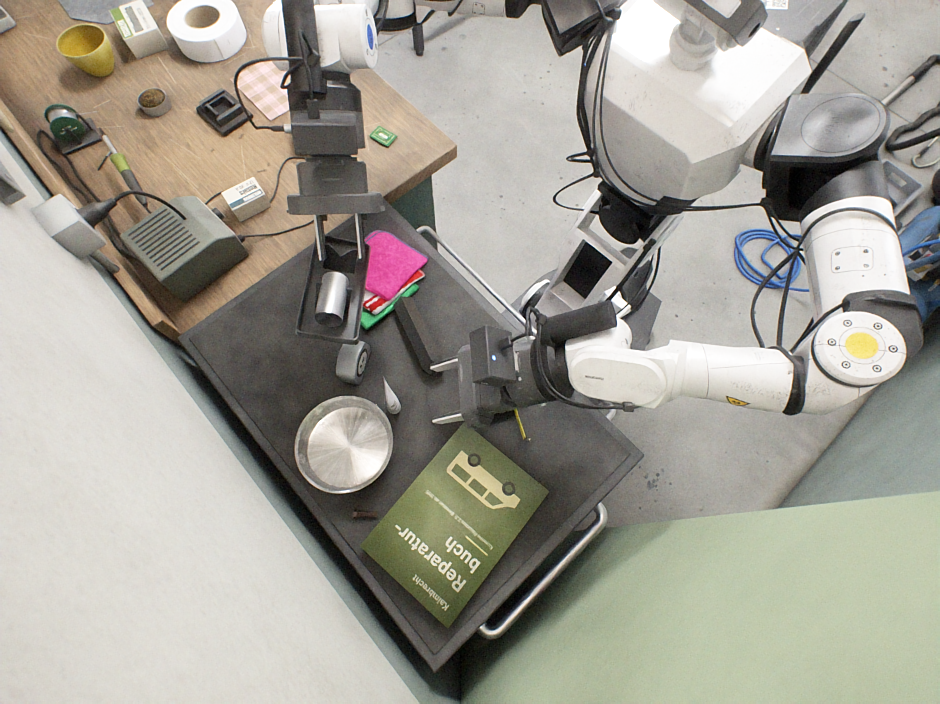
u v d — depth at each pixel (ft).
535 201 7.008
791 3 2.126
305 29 1.761
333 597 2.103
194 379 2.850
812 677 0.866
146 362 2.260
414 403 2.744
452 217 6.886
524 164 7.232
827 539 1.172
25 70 3.757
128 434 1.521
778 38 2.101
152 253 2.883
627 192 2.850
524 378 2.117
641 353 1.889
